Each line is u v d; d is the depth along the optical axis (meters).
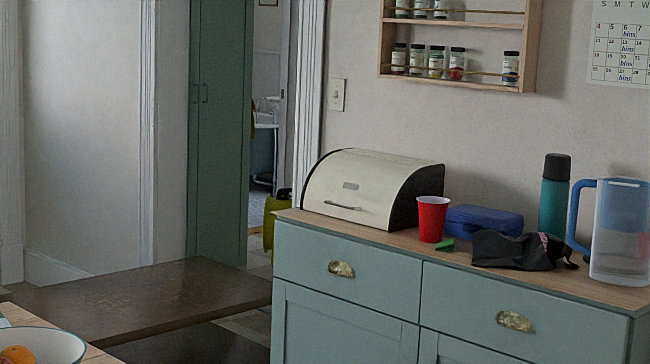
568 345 2.069
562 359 2.083
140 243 3.975
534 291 2.119
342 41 3.031
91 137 4.198
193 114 4.682
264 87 7.910
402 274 2.398
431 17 2.763
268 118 7.783
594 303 2.032
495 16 2.603
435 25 2.756
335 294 2.582
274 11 7.738
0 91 4.507
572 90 2.457
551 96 2.504
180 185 3.955
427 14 2.734
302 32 3.134
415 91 2.837
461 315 2.275
